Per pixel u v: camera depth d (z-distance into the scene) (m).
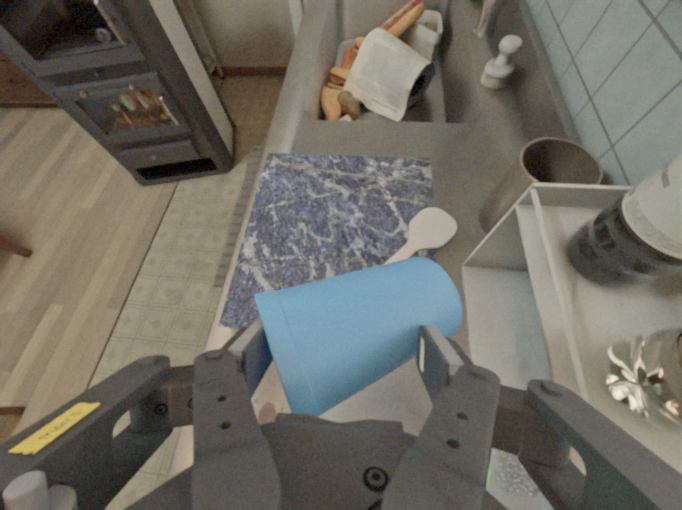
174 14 1.177
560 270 0.254
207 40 1.822
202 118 1.335
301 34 0.769
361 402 0.365
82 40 1.078
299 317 0.123
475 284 0.419
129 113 1.364
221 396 0.065
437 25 0.941
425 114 0.855
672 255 0.184
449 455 0.050
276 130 0.605
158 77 1.104
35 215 1.587
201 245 1.426
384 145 0.564
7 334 1.281
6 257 1.472
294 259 0.463
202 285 1.327
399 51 0.787
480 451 0.051
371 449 0.058
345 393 0.120
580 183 0.369
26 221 1.572
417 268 0.148
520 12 0.605
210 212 1.516
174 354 1.193
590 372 0.216
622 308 0.236
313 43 0.745
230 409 0.060
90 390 0.072
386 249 0.460
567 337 0.206
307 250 0.468
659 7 0.322
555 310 0.239
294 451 0.057
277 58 1.919
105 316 1.289
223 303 0.438
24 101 1.929
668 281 0.243
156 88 1.135
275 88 1.959
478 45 0.694
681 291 0.239
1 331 1.290
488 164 0.526
